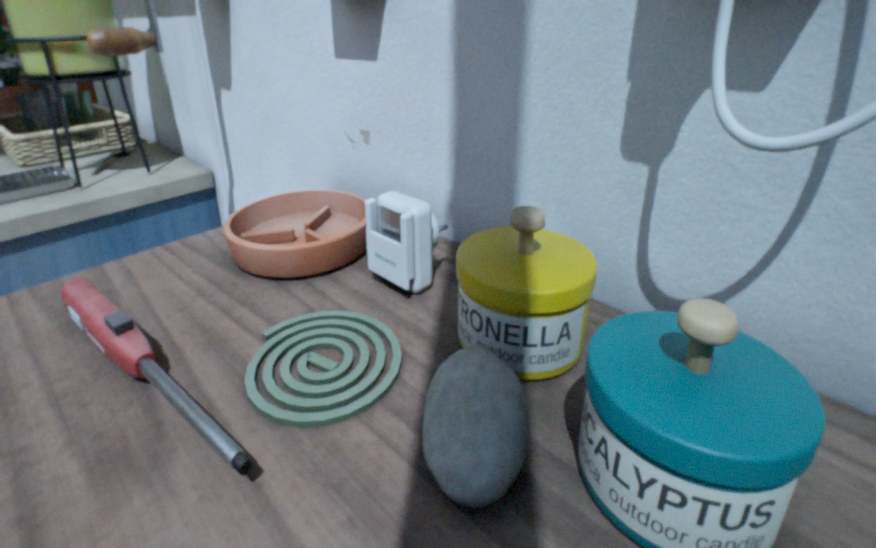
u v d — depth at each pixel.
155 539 0.215
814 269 0.275
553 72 0.361
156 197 0.890
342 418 0.274
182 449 0.259
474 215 0.461
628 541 0.209
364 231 0.447
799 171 0.268
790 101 0.263
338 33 0.541
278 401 0.286
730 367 0.209
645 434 0.185
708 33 0.282
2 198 0.801
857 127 0.202
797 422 0.182
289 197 0.527
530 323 0.281
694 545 0.190
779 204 0.279
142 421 0.278
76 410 0.287
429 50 0.447
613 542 0.209
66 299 0.357
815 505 0.222
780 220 0.281
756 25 0.265
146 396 0.297
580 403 0.283
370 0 0.487
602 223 0.365
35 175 0.889
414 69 0.468
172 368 0.320
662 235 0.334
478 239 0.334
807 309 0.283
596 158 0.354
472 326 0.305
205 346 0.340
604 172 0.353
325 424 0.272
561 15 0.345
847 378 0.278
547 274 0.287
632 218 0.346
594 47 0.333
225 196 0.945
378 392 0.289
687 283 0.330
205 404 0.289
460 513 0.222
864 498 0.224
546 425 0.268
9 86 1.274
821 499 0.224
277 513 0.225
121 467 0.250
